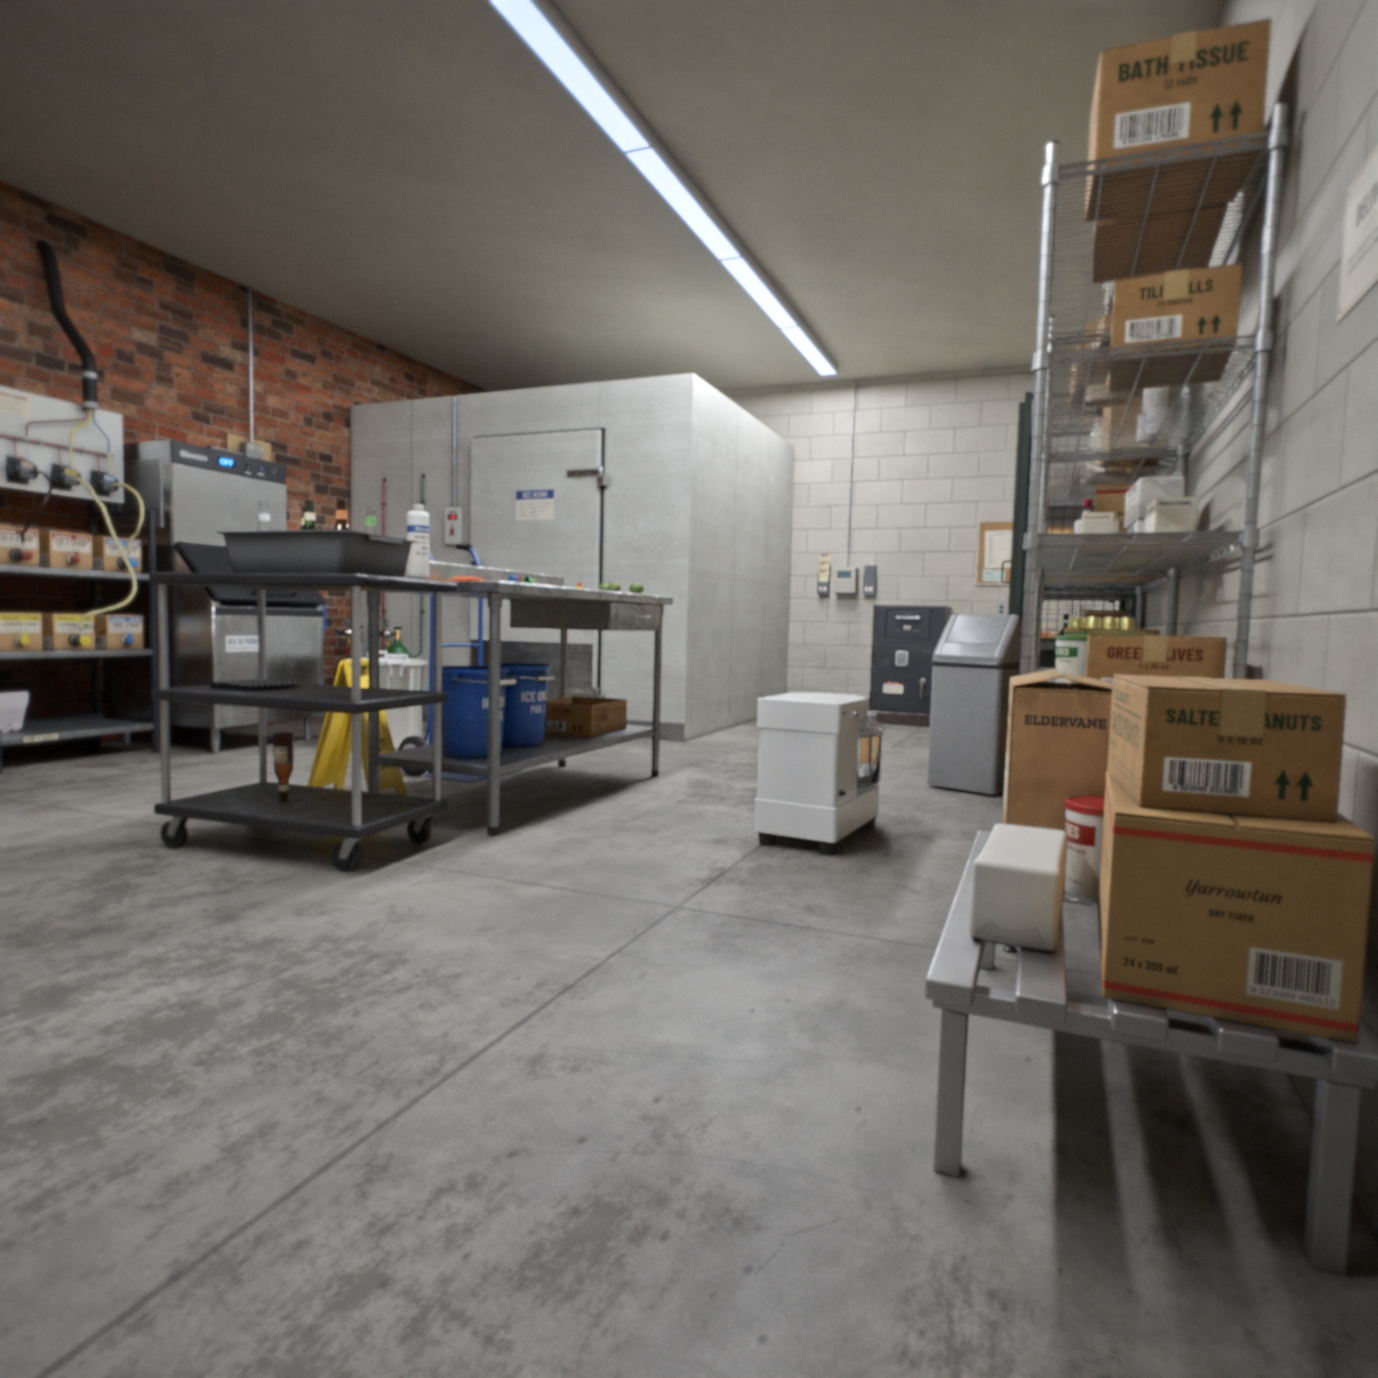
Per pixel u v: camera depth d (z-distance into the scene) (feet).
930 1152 4.228
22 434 13.954
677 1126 4.393
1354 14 4.916
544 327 20.891
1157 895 3.592
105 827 10.116
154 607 15.330
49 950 6.446
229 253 17.040
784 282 17.789
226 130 12.690
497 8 9.702
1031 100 11.492
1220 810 3.648
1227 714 3.616
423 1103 4.543
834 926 7.387
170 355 17.236
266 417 19.393
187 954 6.436
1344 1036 3.352
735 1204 3.813
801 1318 3.194
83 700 16.022
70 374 15.518
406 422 20.980
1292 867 3.391
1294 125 6.135
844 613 25.081
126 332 16.405
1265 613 6.185
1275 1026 3.445
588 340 21.777
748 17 10.057
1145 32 10.141
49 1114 4.361
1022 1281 3.403
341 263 17.389
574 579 19.232
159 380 17.052
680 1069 4.955
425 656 21.171
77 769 13.711
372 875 8.508
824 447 25.022
